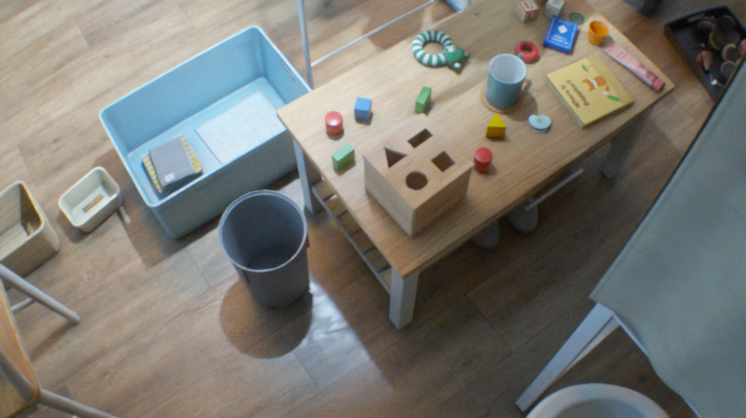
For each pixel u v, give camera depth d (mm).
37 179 1962
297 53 2161
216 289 1798
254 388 1675
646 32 2205
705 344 767
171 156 1911
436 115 1536
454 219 1417
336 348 1723
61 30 2244
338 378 1686
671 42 2175
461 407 1647
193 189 1718
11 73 2162
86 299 1783
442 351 1716
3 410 1189
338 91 1569
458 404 1651
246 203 1640
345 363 1704
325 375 1690
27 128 2051
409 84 1576
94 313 1765
